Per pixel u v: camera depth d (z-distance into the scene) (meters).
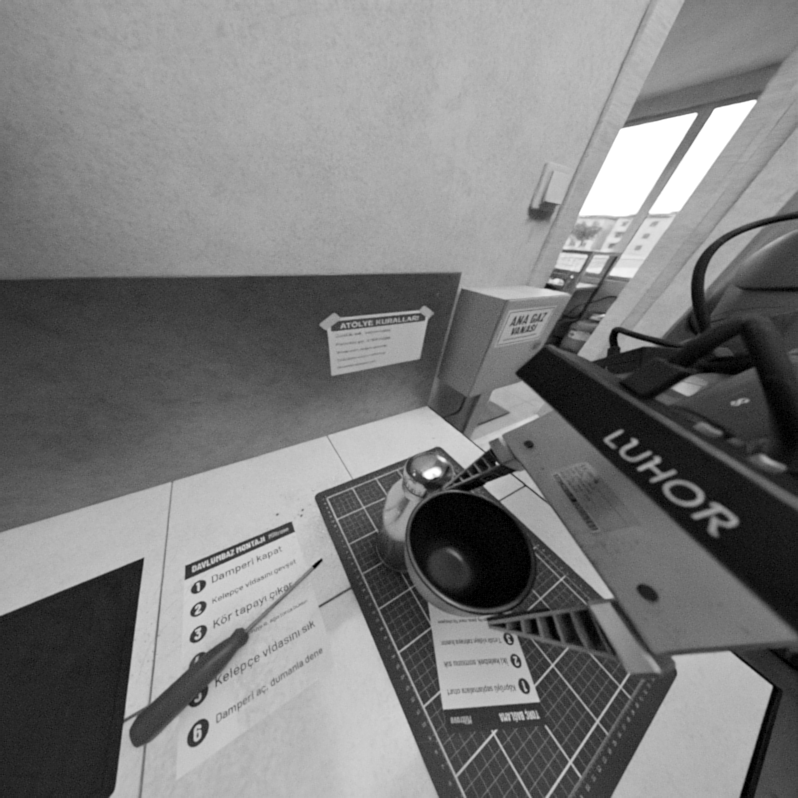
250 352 0.406
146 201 0.267
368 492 0.498
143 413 0.388
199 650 0.304
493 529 0.211
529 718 0.272
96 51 0.205
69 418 0.346
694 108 1.990
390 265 0.440
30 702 0.264
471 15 0.292
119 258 0.284
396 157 0.345
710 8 1.308
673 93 2.016
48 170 0.229
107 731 0.252
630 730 0.269
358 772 0.241
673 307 1.086
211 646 0.307
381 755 0.249
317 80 0.269
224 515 0.445
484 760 0.249
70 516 0.430
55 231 0.252
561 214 0.536
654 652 0.096
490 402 1.966
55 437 0.353
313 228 0.352
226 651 0.290
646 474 0.082
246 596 0.350
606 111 0.437
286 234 0.342
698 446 0.075
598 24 0.357
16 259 0.252
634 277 1.208
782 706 0.399
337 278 0.396
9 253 0.247
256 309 0.370
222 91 0.246
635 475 0.085
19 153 0.217
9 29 0.185
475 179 0.414
